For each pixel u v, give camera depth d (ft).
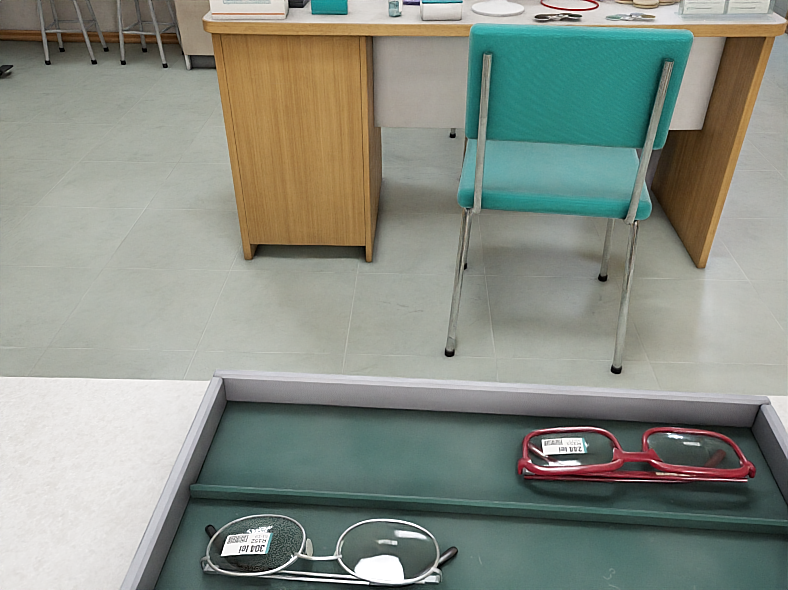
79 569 1.261
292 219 7.158
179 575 1.226
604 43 4.443
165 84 12.119
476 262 7.413
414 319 6.589
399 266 7.350
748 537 1.290
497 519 1.319
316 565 1.240
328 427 1.514
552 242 7.750
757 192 8.726
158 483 1.417
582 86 4.651
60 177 9.100
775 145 9.909
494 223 8.105
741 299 6.851
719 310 6.703
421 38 6.854
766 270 7.275
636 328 6.474
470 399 1.522
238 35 6.145
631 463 1.431
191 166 9.388
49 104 11.287
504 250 7.612
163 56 12.791
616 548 1.269
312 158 6.770
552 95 4.724
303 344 6.285
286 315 6.644
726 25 5.848
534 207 5.325
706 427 1.515
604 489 1.377
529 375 5.940
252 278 7.165
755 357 6.136
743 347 6.248
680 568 1.237
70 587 1.232
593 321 6.562
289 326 6.503
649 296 6.895
